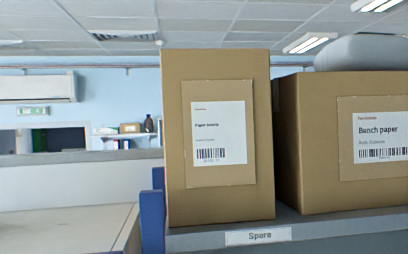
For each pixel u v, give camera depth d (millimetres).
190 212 852
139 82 6103
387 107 957
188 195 850
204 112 849
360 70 1018
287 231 846
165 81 836
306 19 4083
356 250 1349
